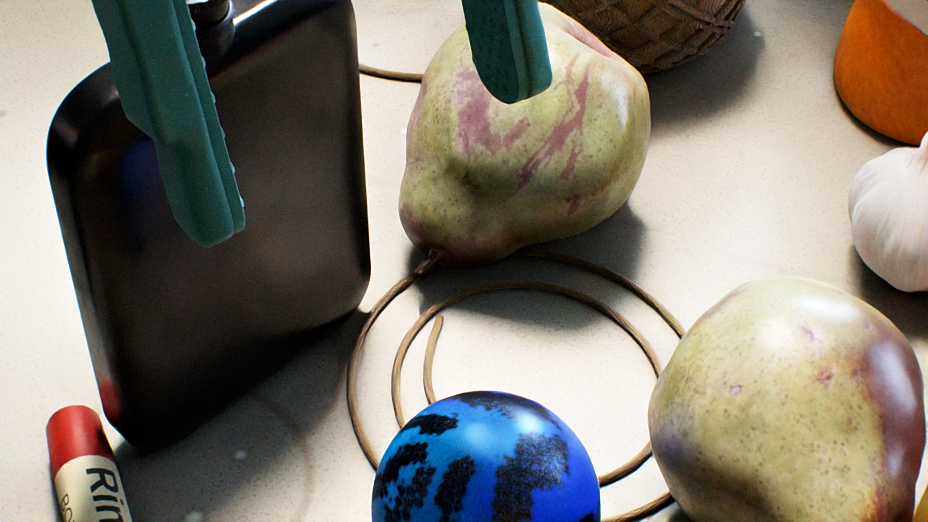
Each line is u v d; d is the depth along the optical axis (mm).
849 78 603
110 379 483
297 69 461
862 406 438
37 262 569
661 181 591
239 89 448
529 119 520
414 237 550
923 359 535
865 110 601
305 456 514
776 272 561
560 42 528
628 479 506
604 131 524
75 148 425
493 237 540
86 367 538
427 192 541
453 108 532
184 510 501
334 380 534
